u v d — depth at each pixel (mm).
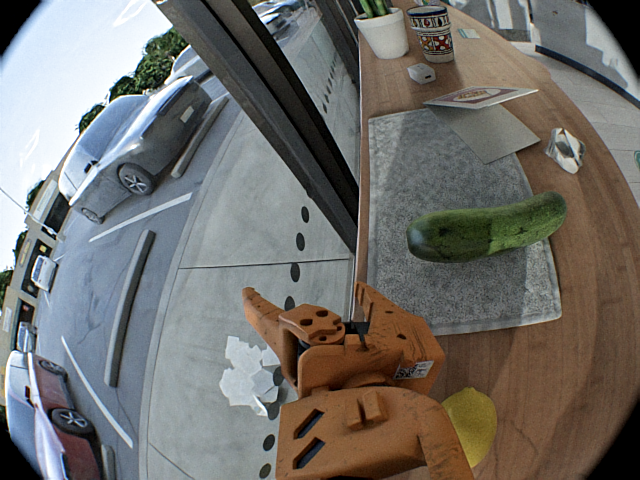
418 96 340
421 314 199
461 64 340
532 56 1377
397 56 430
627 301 86
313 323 105
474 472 106
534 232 150
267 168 2062
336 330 103
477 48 349
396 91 369
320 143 478
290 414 87
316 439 71
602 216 134
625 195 115
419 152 281
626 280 94
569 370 106
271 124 438
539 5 816
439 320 189
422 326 114
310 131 454
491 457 107
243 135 2635
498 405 131
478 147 243
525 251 174
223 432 1101
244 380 1227
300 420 81
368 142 333
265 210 1805
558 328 131
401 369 93
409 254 230
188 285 1817
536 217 148
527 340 144
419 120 307
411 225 199
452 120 279
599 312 108
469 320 176
